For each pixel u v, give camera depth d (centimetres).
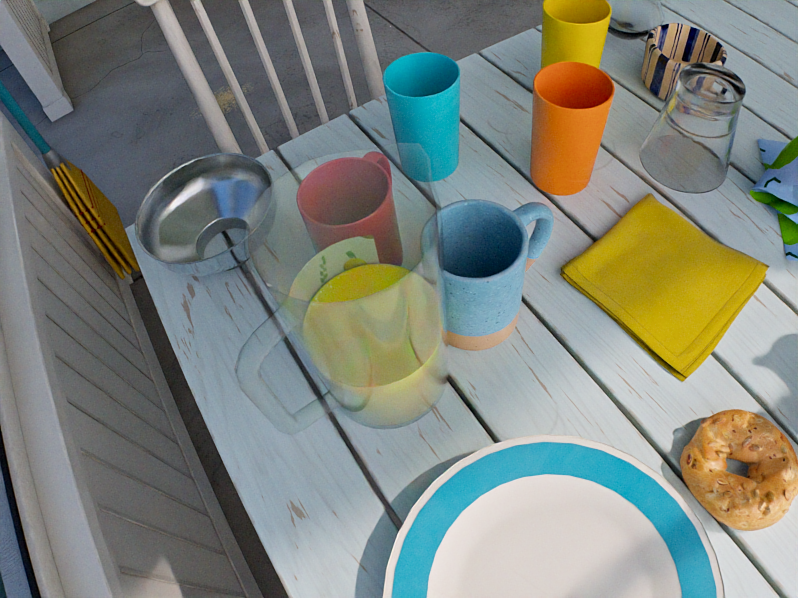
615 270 49.8
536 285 50.3
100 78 213.5
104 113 198.8
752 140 57.5
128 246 140.0
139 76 209.5
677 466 40.5
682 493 39.3
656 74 59.8
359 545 40.0
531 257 47.9
